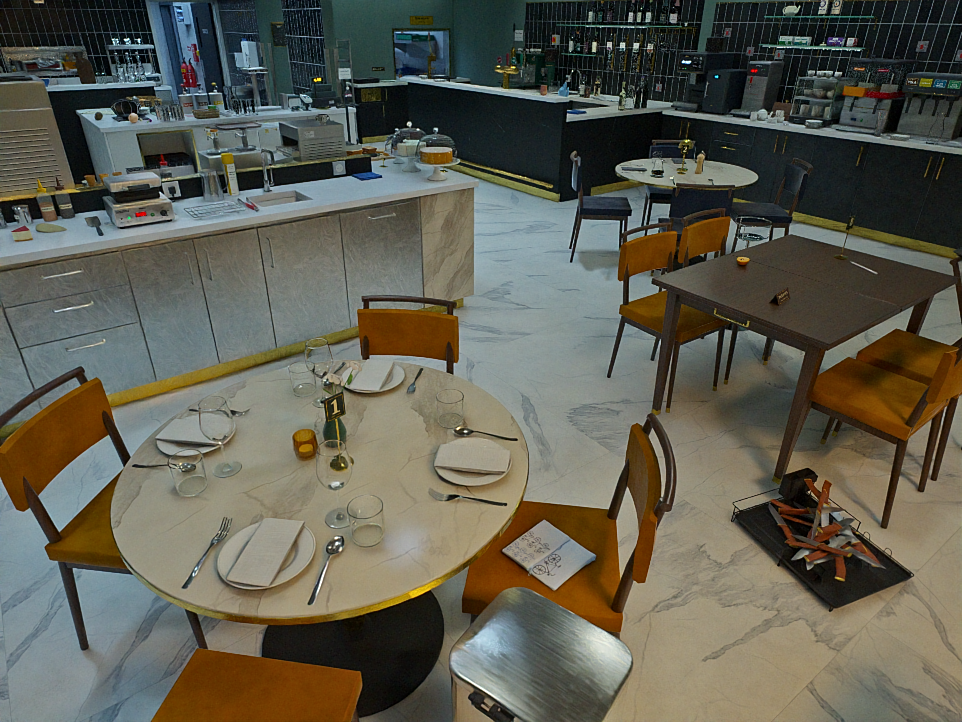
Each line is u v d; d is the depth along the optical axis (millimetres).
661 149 5822
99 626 2142
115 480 2084
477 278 5036
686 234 3523
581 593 1682
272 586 1323
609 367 3610
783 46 6524
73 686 1949
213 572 1381
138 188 3059
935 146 5306
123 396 3362
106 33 9419
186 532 1488
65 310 2956
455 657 1350
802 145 6200
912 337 3056
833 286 2889
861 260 3205
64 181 3330
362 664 1994
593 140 7087
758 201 6727
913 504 2702
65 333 3028
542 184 7104
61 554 1821
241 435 1835
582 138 6977
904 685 1965
